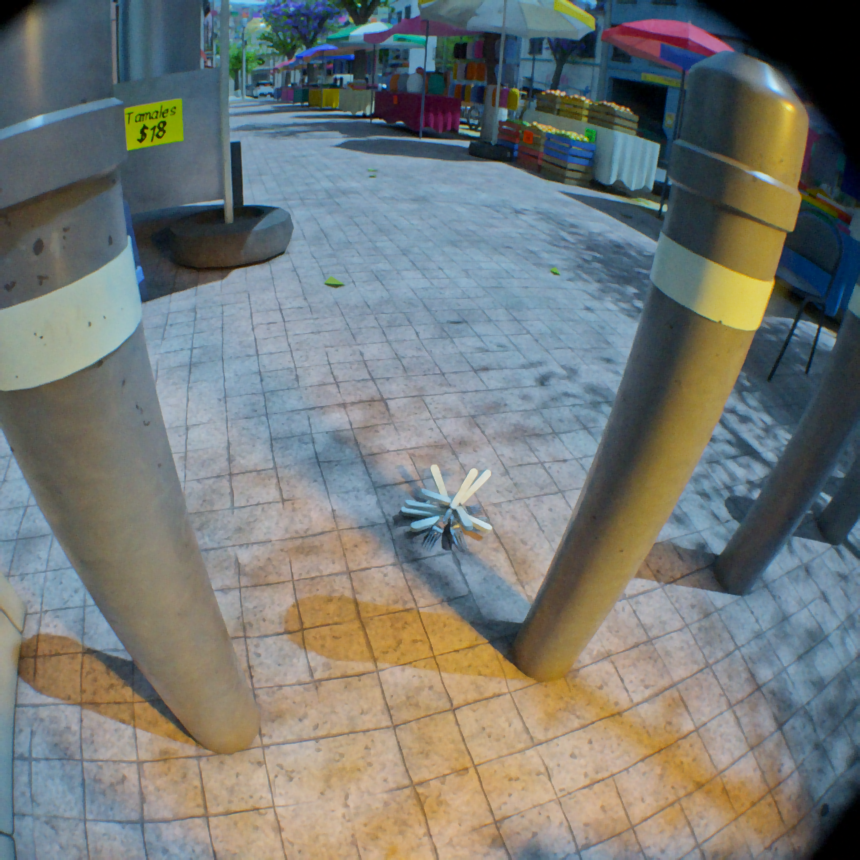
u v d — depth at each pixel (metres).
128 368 0.290
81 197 0.203
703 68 0.244
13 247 0.191
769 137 0.235
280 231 2.128
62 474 0.292
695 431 0.440
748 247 0.306
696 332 0.378
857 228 2.812
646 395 0.452
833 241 1.427
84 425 0.278
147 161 1.941
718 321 0.358
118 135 0.206
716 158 0.276
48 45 0.134
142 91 1.685
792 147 0.233
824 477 0.698
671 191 0.350
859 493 0.931
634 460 0.495
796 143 0.230
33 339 0.227
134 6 1.406
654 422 0.456
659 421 0.451
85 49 0.153
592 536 0.588
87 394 0.269
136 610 0.405
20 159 0.160
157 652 0.459
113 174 0.223
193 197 2.140
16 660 0.757
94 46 0.158
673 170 0.328
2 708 0.653
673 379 0.418
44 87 0.148
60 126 0.165
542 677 0.813
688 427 0.438
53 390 0.253
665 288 0.386
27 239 0.192
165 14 1.489
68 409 0.265
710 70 0.237
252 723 0.707
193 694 0.540
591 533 0.588
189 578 0.435
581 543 0.611
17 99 0.142
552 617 0.712
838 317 2.896
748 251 0.308
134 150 1.881
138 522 0.350
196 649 0.488
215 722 0.613
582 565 0.622
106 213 0.226
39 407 0.255
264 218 2.119
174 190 2.086
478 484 1.053
